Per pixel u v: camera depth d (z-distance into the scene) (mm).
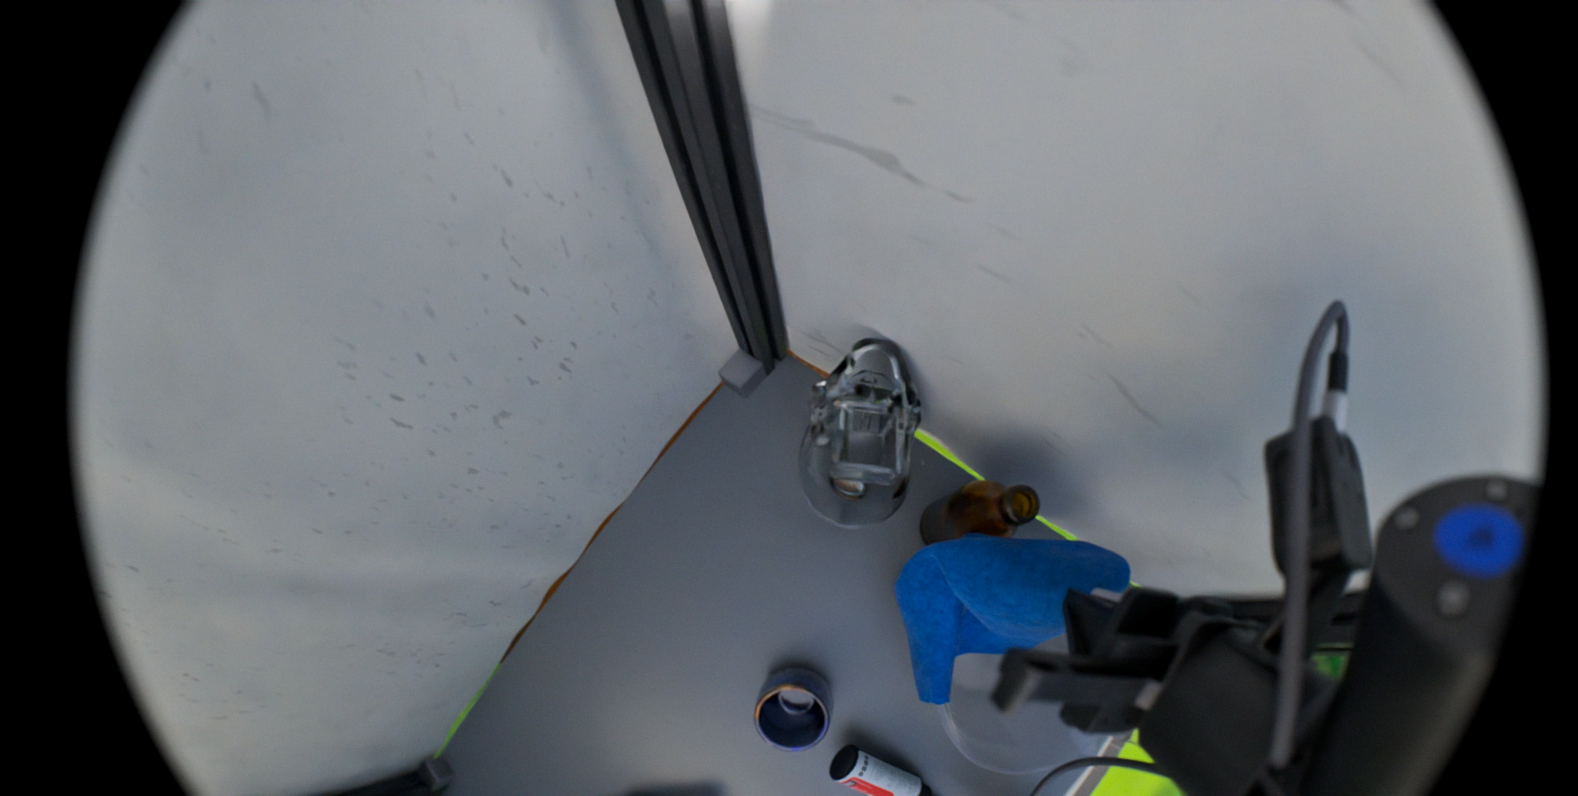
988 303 237
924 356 329
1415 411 52
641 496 453
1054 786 293
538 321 234
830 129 201
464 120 123
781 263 355
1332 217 60
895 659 375
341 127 75
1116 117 106
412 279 143
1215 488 196
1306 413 55
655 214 266
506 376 229
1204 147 89
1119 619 108
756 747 342
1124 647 94
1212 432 170
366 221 108
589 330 278
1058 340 221
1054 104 118
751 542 430
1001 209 176
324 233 91
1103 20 79
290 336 92
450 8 81
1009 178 159
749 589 411
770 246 344
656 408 416
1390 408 66
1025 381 272
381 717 201
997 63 117
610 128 193
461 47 99
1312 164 57
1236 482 178
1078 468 297
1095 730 94
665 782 322
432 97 103
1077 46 93
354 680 167
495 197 162
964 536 291
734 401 493
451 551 243
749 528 436
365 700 179
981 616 240
